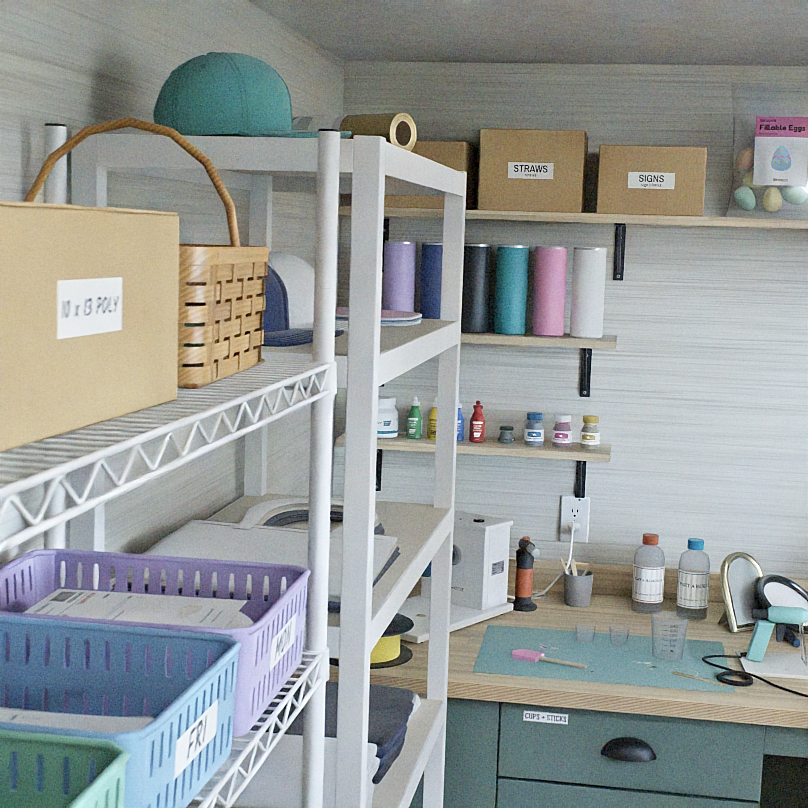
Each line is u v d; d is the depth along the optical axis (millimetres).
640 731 2629
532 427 3228
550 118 3258
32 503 1705
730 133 3192
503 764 2682
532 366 3331
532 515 3372
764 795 3293
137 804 1052
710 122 3197
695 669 2752
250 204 2510
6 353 882
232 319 1384
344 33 2870
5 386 883
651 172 3016
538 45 2954
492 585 3080
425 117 3307
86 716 1263
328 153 1552
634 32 2730
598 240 3271
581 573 3248
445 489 2508
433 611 2538
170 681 1308
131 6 1944
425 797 2581
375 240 1664
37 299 920
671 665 2773
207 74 1750
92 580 1618
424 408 3388
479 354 3350
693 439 3286
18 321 896
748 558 3088
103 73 1857
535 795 2678
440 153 3088
